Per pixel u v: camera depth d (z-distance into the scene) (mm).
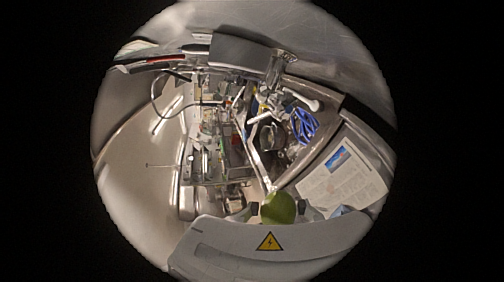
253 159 801
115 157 550
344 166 186
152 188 1329
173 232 1497
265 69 121
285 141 658
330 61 60
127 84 244
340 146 203
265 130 763
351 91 95
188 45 76
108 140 170
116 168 542
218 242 57
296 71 199
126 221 402
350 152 172
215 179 2111
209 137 3196
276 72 122
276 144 632
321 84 198
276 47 91
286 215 90
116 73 139
